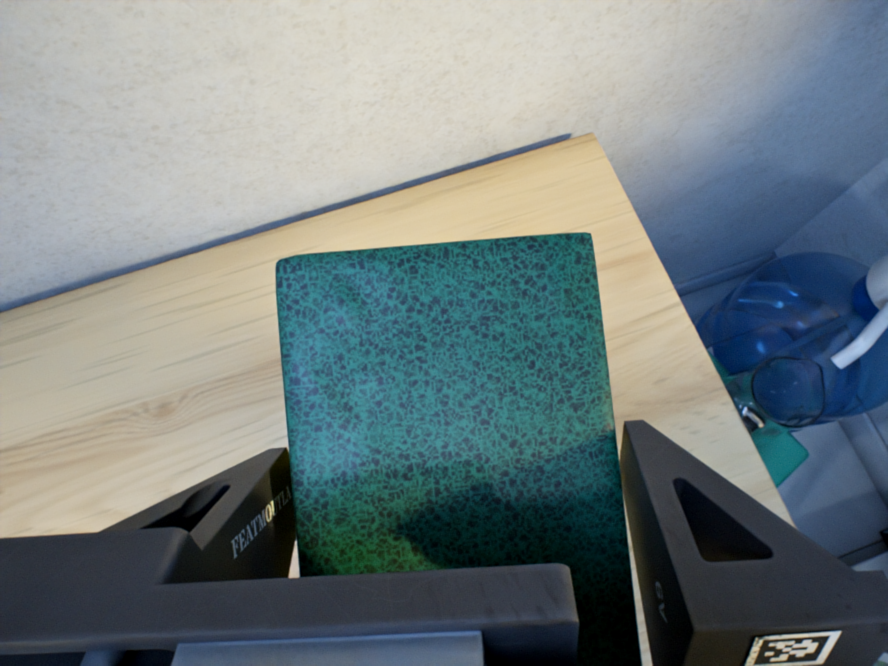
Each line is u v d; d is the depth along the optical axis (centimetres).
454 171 54.5
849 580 9.2
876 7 52.4
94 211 43.3
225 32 33.3
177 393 45.7
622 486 13.3
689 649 9.4
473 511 12.0
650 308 47.3
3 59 30.4
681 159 68.0
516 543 12.1
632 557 41.3
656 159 65.9
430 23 37.6
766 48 52.7
